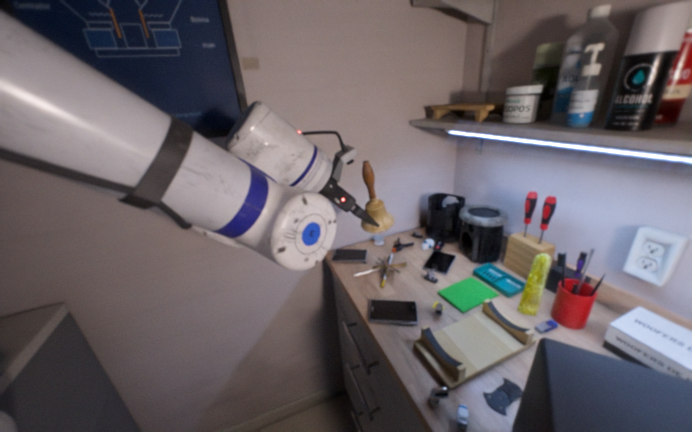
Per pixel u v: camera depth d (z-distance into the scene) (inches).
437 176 45.57
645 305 24.82
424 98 39.87
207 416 45.44
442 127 33.44
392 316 28.08
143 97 28.12
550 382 12.43
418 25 35.97
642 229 23.99
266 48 30.78
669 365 19.71
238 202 10.99
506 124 27.47
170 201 9.52
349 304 37.18
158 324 37.14
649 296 25.61
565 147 29.75
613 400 11.58
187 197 9.69
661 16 16.77
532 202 30.52
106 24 25.36
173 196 9.43
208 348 41.15
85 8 24.54
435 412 19.75
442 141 43.55
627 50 18.58
